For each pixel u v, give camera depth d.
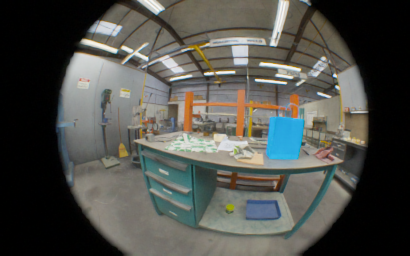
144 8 1.116
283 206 0.646
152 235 0.383
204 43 3.128
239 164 0.398
